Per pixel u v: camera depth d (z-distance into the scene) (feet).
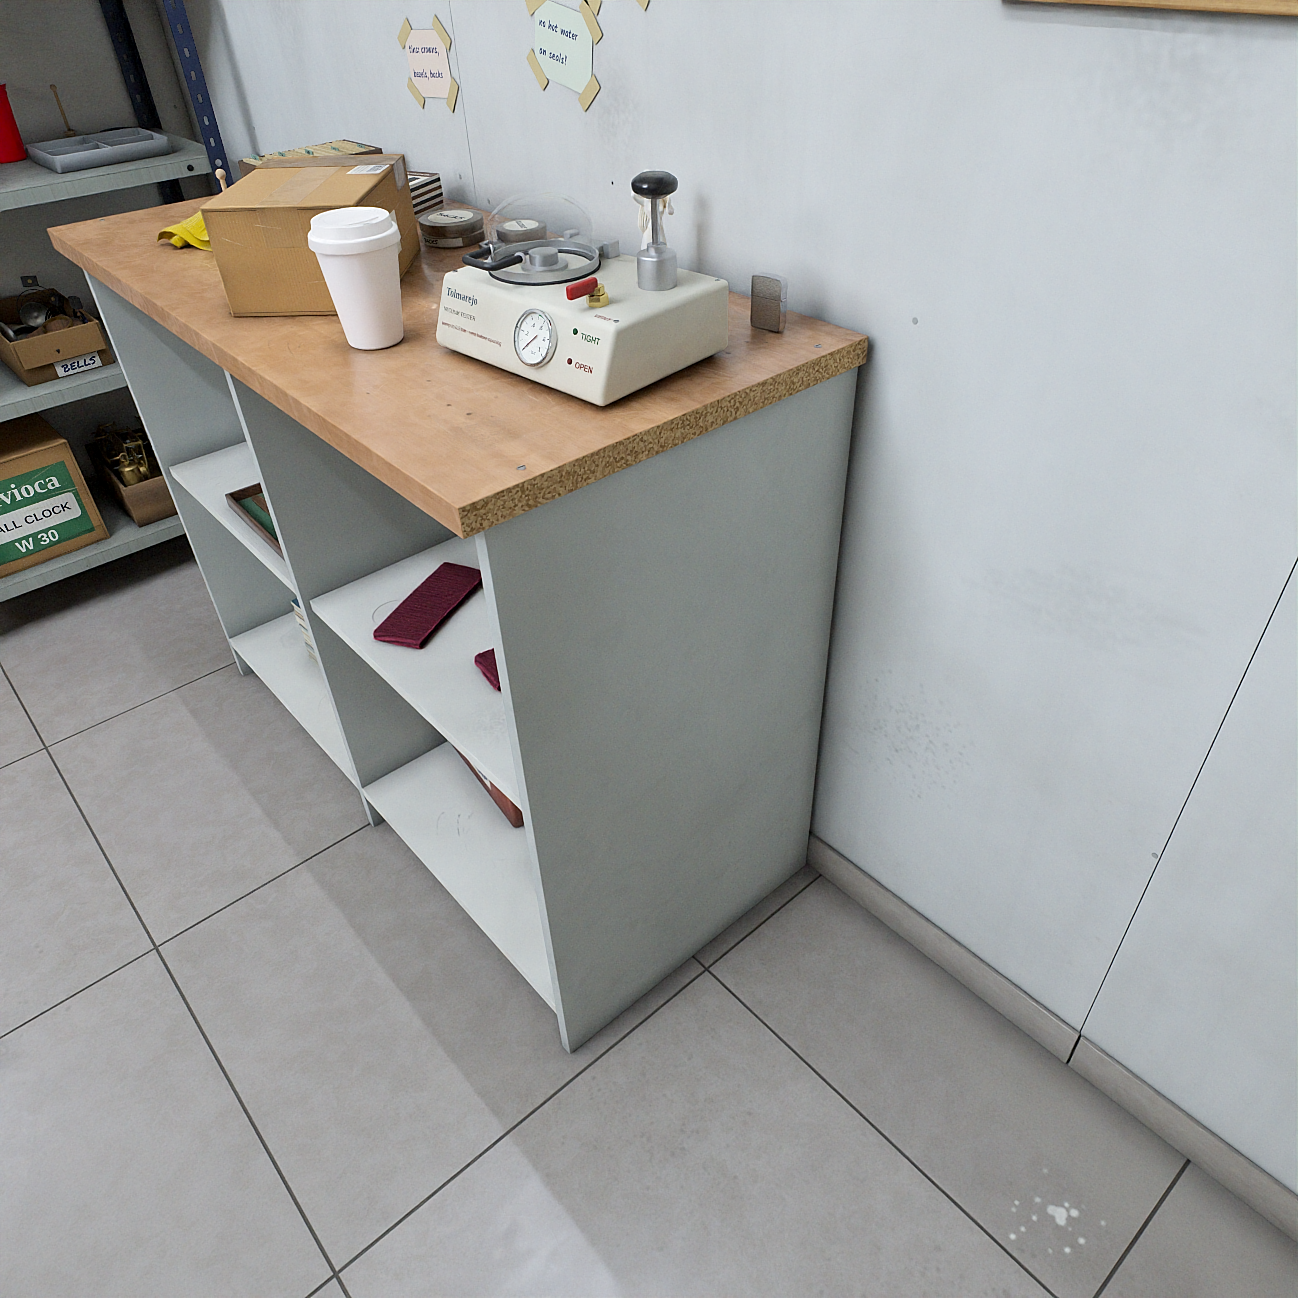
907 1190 3.882
